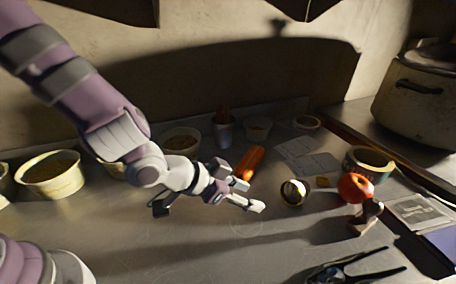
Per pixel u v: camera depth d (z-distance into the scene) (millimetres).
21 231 388
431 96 502
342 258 347
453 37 826
